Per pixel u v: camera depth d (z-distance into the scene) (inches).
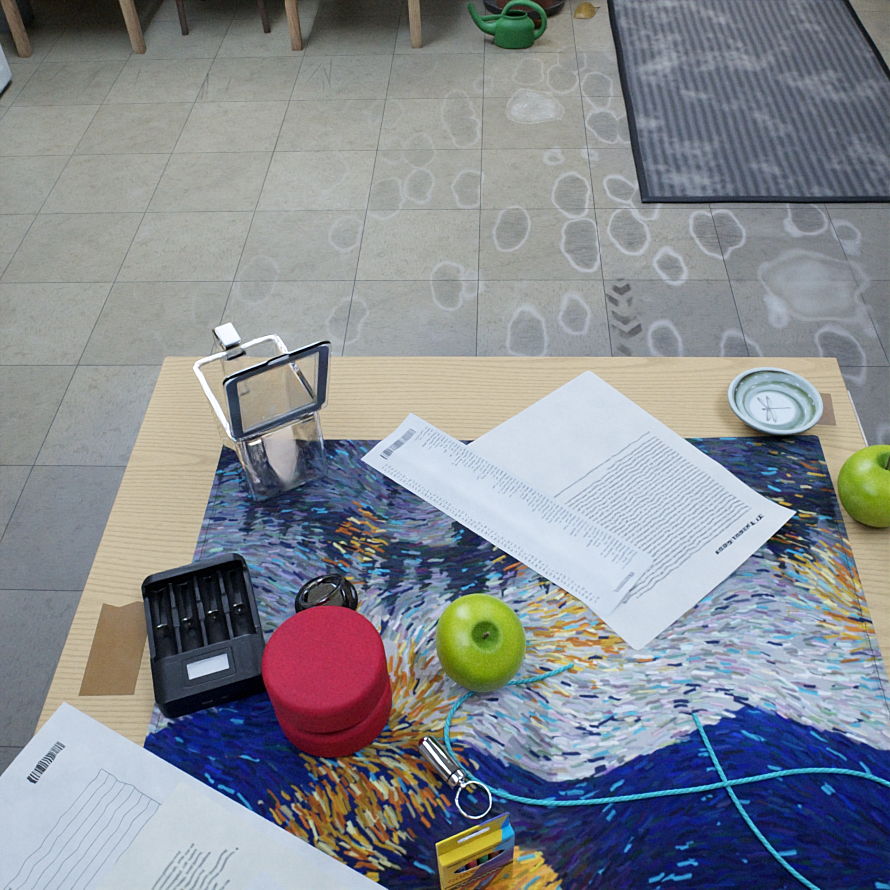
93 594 33.86
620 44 122.70
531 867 26.98
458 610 29.76
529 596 33.18
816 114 109.24
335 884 26.80
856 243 92.79
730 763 28.85
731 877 26.60
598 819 27.85
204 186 103.49
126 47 127.82
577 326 85.69
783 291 88.13
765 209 97.13
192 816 28.24
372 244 95.16
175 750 29.73
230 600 32.69
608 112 111.43
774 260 91.33
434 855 27.31
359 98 115.68
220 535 35.42
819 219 95.68
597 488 36.32
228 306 89.29
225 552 34.88
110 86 120.28
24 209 101.77
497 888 26.62
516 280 90.48
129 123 113.59
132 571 34.49
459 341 84.84
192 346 85.60
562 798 28.31
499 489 36.39
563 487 36.41
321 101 115.50
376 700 28.18
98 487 74.61
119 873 27.17
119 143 110.46
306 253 94.51
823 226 94.85
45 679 63.25
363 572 34.09
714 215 96.67
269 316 88.08
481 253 93.54
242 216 99.31
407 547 34.77
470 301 88.58
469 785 28.68
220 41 127.92
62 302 90.60
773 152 103.93
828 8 128.46
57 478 75.39
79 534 71.49
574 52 122.16
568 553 34.15
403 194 101.06
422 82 117.92
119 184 104.42
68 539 71.20
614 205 98.41
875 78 114.73
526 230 95.91
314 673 27.67
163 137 111.01
